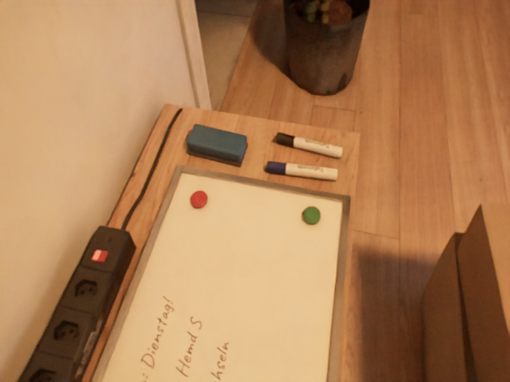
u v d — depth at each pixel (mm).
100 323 562
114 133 696
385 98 1485
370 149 1351
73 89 579
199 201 668
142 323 568
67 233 604
